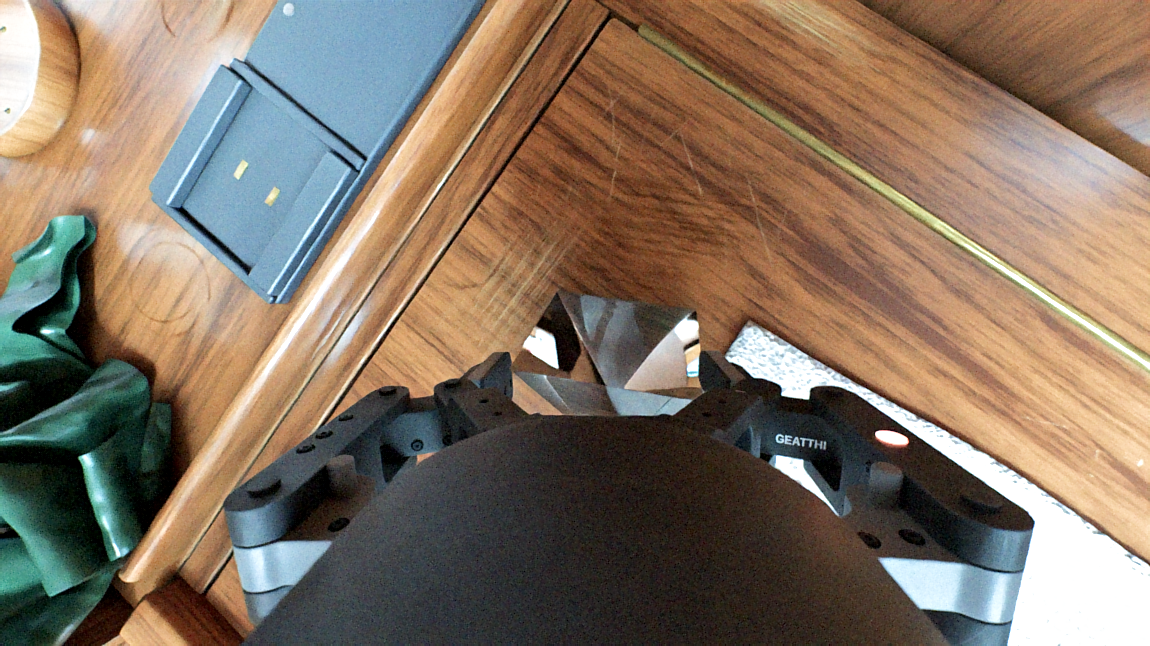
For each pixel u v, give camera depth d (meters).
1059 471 0.194
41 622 0.233
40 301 0.265
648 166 0.224
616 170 0.227
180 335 0.279
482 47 0.210
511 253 0.238
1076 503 0.193
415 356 0.249
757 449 0.101
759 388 0.116
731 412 0.089
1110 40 0.159
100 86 0.287
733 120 0.216
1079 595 0.189
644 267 0.225
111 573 0.262
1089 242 0.190
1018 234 0.195
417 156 0.220
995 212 0.196
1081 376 0.192
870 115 0.205
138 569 0.256
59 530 0.222
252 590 0.071
